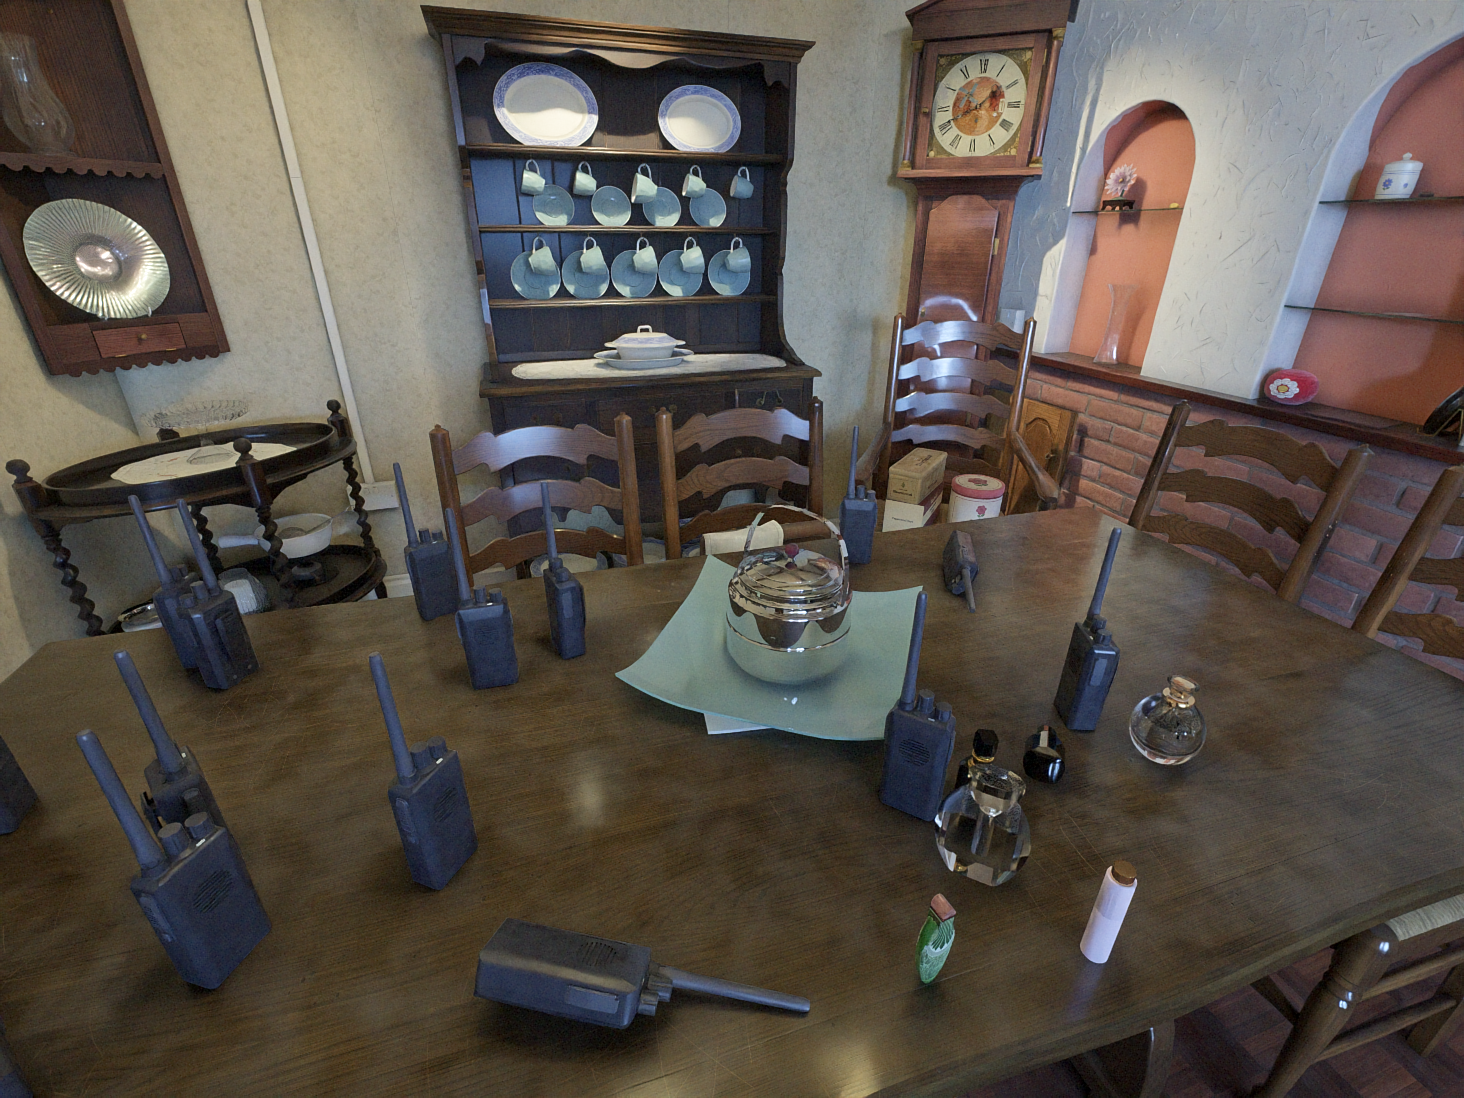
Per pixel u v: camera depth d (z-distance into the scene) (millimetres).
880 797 666
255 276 1952
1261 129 1628
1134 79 1925
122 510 1488
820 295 2511
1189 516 1916
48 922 545
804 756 725
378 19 1804
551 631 907
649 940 535
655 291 2289
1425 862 603
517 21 1691
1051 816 651
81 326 1689
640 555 1408
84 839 621
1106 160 2147
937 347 2398
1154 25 1848
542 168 2038
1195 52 1753
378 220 1990
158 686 832
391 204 1983
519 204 2058
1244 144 1670
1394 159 1486
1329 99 1489
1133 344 2174
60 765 707
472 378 2252
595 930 543
